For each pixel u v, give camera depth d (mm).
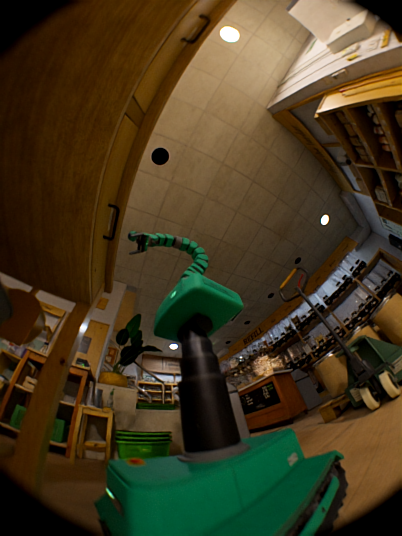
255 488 109
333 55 461
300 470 141
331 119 910
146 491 69
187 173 2049
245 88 1415
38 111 132
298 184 2381
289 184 2364
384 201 1324
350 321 2278
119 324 4613
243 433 889
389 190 1111
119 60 130
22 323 268
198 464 161
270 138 1895
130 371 3872
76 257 348
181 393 349
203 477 115
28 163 186
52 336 1335
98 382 1207
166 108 1472
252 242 2895
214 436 231
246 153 2001
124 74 153
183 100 1443
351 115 656
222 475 125
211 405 301
